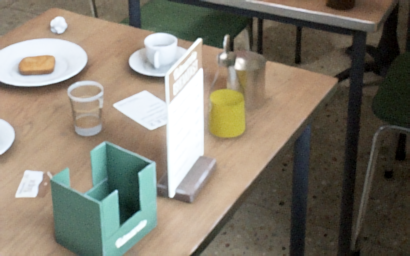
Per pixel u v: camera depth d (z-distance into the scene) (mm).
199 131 1240
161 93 1473
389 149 2419
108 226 1035
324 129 2717
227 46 1292
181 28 2422
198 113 1225
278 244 2195
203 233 1112
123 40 1683
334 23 1773
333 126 2733
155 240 1102
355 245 2112
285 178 2470
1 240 1111
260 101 1412
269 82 1499
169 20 2479
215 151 1295
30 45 1635
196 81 1197
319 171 2498
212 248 2188
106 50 1642
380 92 2053
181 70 1135
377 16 1755
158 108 1423
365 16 1757
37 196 1195
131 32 1717
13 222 1146
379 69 2939
